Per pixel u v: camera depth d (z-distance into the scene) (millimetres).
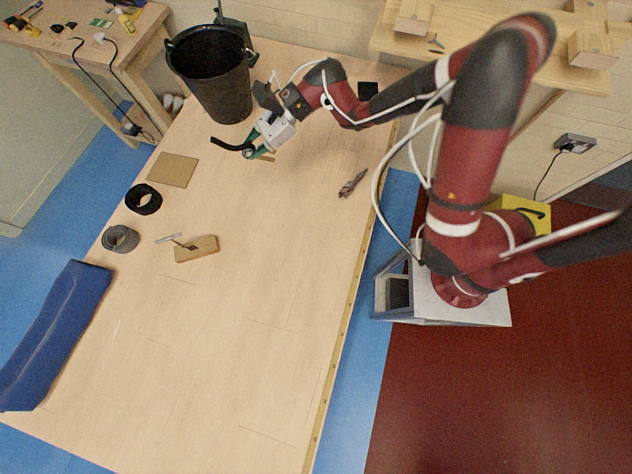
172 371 794
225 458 716
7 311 1674
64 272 845
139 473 705
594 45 797
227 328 838
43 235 1863
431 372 1539
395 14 934
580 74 870
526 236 600
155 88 2056
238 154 1084
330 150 1090
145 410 758
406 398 1492
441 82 526
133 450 724
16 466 1386
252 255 926
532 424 1445
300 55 1300
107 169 2064
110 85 2196
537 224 1626
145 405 762
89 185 2011
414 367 1549
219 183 1034
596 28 826
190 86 941
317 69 656
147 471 707
